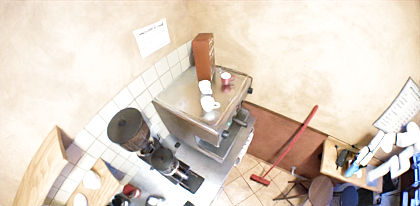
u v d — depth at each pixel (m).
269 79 0.801
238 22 0.650
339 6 0.276
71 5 0.227
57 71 0.288
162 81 0.819
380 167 0.340
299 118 0.849
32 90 0.205
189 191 0.776
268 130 1.147
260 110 1.038
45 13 0.152
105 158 0.597
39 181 0.159
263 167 1.620
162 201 0.712
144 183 0.821
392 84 0.222
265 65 0.750
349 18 0.275
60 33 0.244
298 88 0.709
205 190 0.779
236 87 0.770
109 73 0.504
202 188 0.789
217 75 0.859
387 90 0.264
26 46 0.135
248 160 1.719
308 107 0.743
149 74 0.708
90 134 0.489
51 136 0.281
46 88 0.261
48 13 0.163
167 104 0.694
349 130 0.596
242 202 1.353
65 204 0.338
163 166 0.581
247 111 1.050
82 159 0.461
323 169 0.640
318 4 0.341
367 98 0.400
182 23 0.763
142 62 0.645
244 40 0.713
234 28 0.690
